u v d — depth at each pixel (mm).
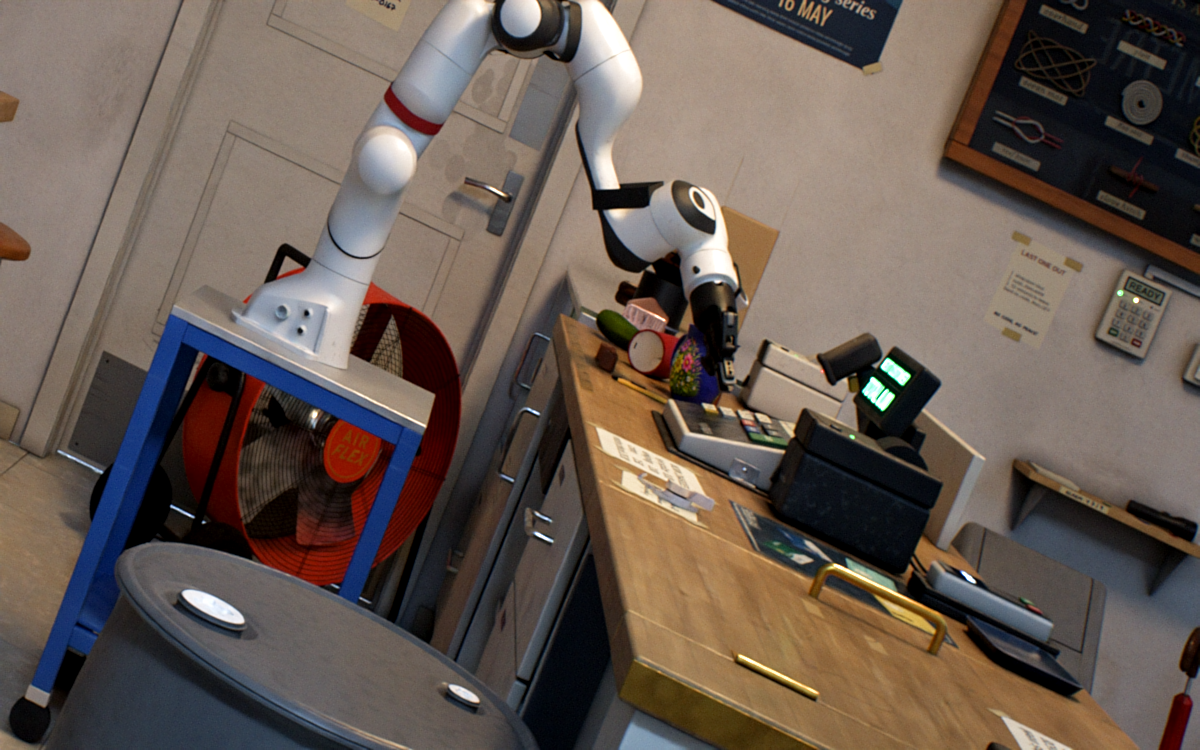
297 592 2511
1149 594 5540
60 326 5884
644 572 2343
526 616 3008
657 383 4185
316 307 3977
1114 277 5503
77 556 5204
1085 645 5030
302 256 5211
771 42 5576
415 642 2533
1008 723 2431
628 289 5492
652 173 5641
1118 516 5381
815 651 2342
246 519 5332
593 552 2538
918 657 2584
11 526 5201
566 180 5659
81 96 5829
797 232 5602
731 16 5585
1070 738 2515
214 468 5136
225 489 5221
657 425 3552
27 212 5873
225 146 5892
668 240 3861
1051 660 2905
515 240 5779
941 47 5519
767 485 3330
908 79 5536
